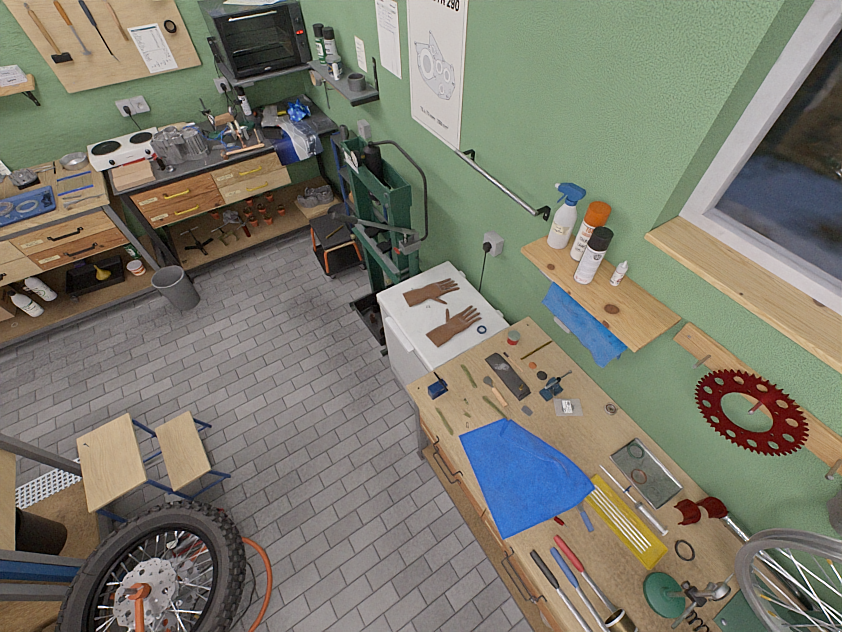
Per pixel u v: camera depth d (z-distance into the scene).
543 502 1.356
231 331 2.908
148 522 1.596
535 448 1.456
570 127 1.182
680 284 1.102
